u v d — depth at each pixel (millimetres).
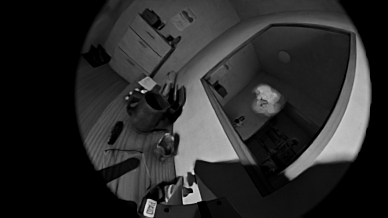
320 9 251
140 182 101
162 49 991
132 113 201
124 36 585
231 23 1378
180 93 584
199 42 1378
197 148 265
